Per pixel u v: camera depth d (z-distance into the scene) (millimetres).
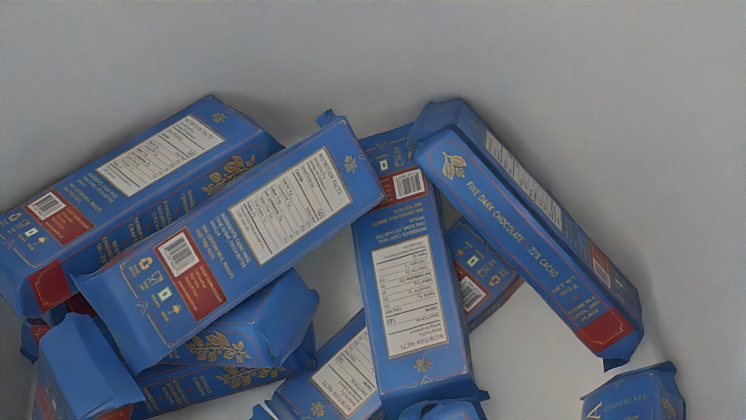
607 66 307
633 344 367
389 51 371
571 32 306
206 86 385
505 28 328
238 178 349
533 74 344
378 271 375
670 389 360
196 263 329
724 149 274
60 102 346
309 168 352
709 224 306
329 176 357
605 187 372
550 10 303
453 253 398
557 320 408
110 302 316
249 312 345
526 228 358
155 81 369
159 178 349
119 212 337
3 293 326
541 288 368
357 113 422
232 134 365
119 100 367
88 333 326
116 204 340
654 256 367
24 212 340
